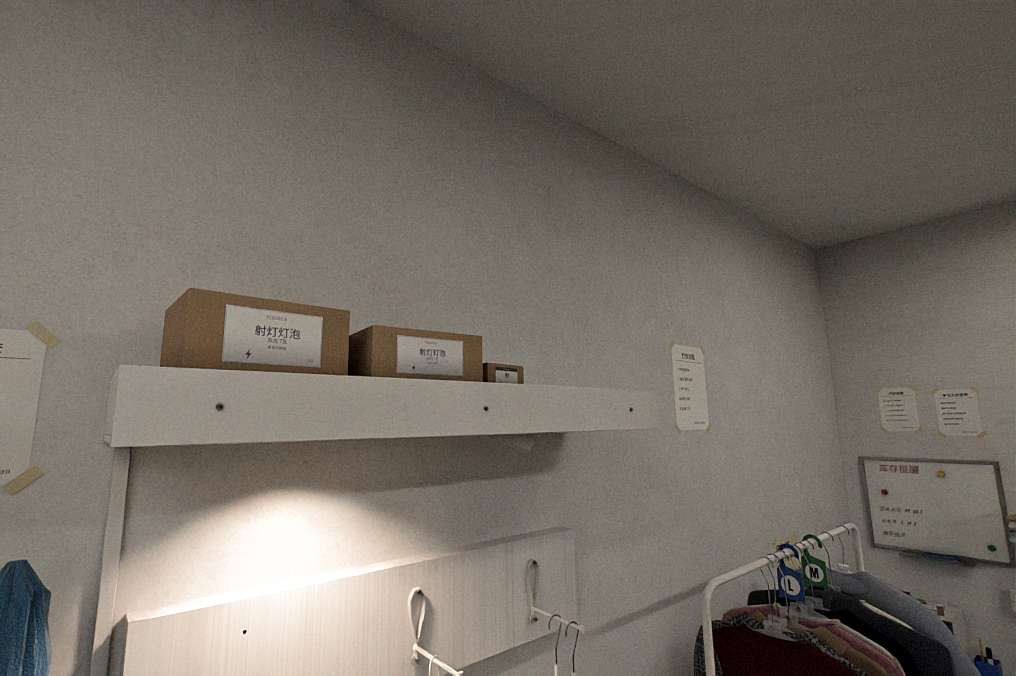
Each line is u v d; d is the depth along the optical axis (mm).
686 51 1294
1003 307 2219
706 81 1410
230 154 917
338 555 940
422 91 1217
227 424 606
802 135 1687
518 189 1380
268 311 711
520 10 1157
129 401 549
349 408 704
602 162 1646
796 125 1629
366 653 899
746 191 2096
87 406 741
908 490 2404
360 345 847
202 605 763
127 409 547
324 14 1078
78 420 733
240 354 679
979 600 2190
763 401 2148
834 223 2457
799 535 2189
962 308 2325
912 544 2373
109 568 723
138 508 762
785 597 1390
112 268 783
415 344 847
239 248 904
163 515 781
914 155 1829
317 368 748
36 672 596
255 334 696
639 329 1648
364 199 1077
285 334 723
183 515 797
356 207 1062
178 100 875
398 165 1144
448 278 1188
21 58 749
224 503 835
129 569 746
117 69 824
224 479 840
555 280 1424
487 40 1246
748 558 1887
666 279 1794
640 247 1718
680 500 1661
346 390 705
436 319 1151
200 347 649
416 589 962
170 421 570
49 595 630
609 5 1147
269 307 714
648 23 1201
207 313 659
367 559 973
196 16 913
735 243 2188
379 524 998
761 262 2334
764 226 2414
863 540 2531
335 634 870
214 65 921
